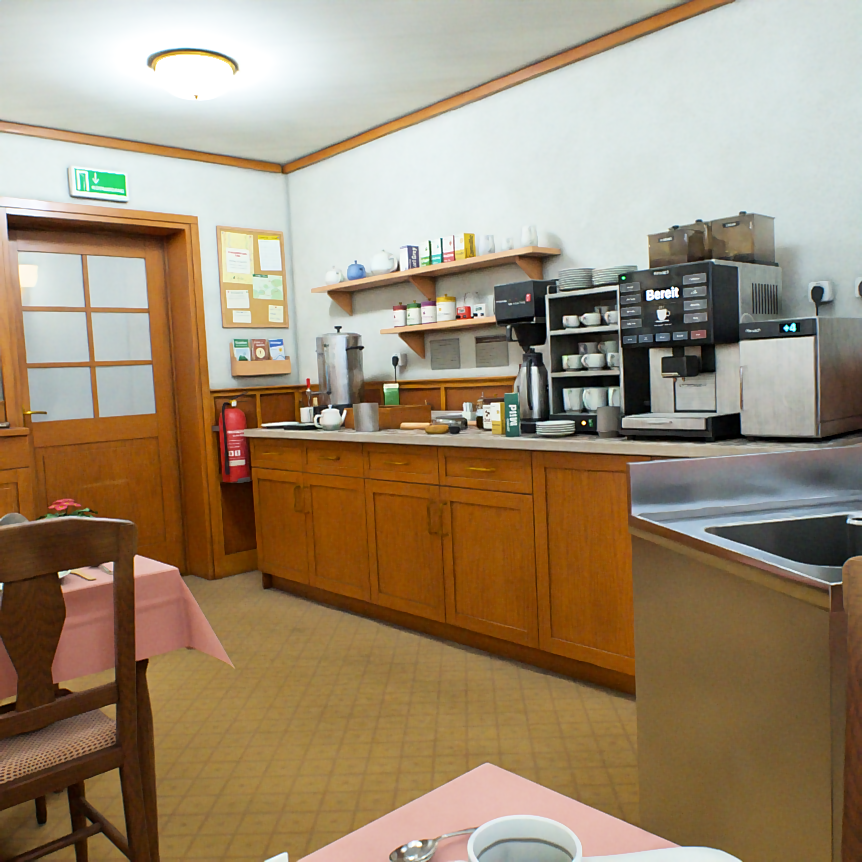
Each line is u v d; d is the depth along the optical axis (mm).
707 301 2488
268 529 4422
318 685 3073
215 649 1810
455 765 2394
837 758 1112
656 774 1625
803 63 2784
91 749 1598
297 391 5188
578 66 3457
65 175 4217
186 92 3388
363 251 4627
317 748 2548
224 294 4839
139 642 1749
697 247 2754
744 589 1287
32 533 1425
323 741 2595
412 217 4302
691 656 1462
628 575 2731
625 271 2931
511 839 605
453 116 4020
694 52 3070
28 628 1457
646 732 1657
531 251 3485
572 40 3351
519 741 2528
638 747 1698
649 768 1654
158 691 3089
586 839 695
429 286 4192
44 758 1543
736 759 1339
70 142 4230
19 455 3669
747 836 1321
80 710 1545
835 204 2748
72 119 4018
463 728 2641
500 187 3836
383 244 4494
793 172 2841
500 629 3185
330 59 3428
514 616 3133
